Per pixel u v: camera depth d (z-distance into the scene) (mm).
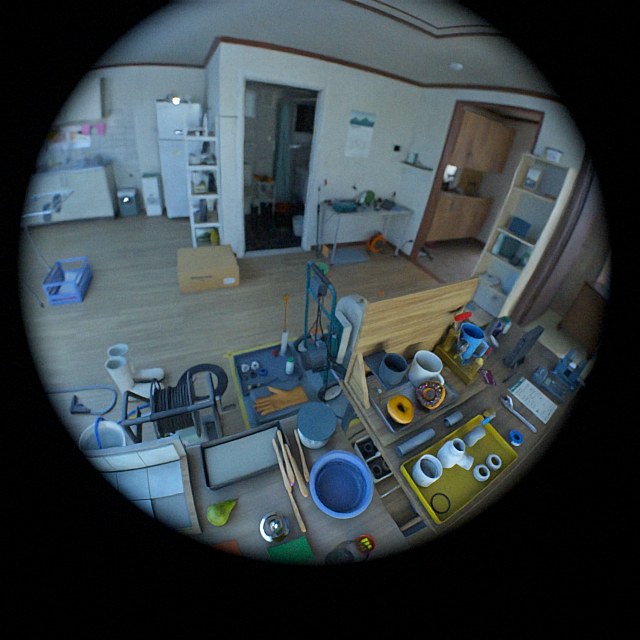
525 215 2269
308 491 715
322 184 3259
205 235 3299
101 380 1604
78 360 1689
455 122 2859
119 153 3772
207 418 1497
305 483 734
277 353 2028
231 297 2587
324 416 851
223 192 2801
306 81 2561
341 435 882
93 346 1826
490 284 2505
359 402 901
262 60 2308
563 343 2509
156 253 3123
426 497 653
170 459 701
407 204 3682
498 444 798
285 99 4040
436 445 792
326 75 2617
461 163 3637
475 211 4329
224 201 2855
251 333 2208
